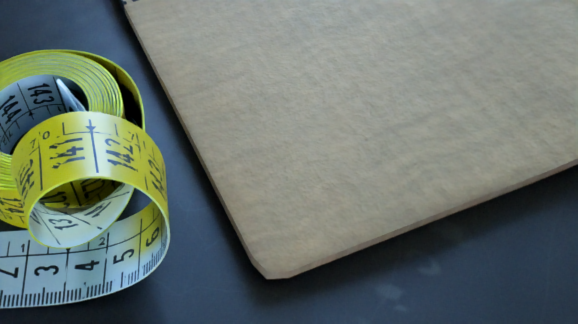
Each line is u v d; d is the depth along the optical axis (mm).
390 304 112
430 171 124
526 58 139
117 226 128
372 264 118
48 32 178
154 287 120
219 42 158
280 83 146
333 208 121
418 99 137
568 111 128
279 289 117
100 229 109
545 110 129
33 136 101
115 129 101
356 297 114
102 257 123
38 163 94
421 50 147
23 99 144
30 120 151
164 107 152
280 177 128
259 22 161
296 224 120
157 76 158
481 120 131
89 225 111
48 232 103
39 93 144
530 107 131
